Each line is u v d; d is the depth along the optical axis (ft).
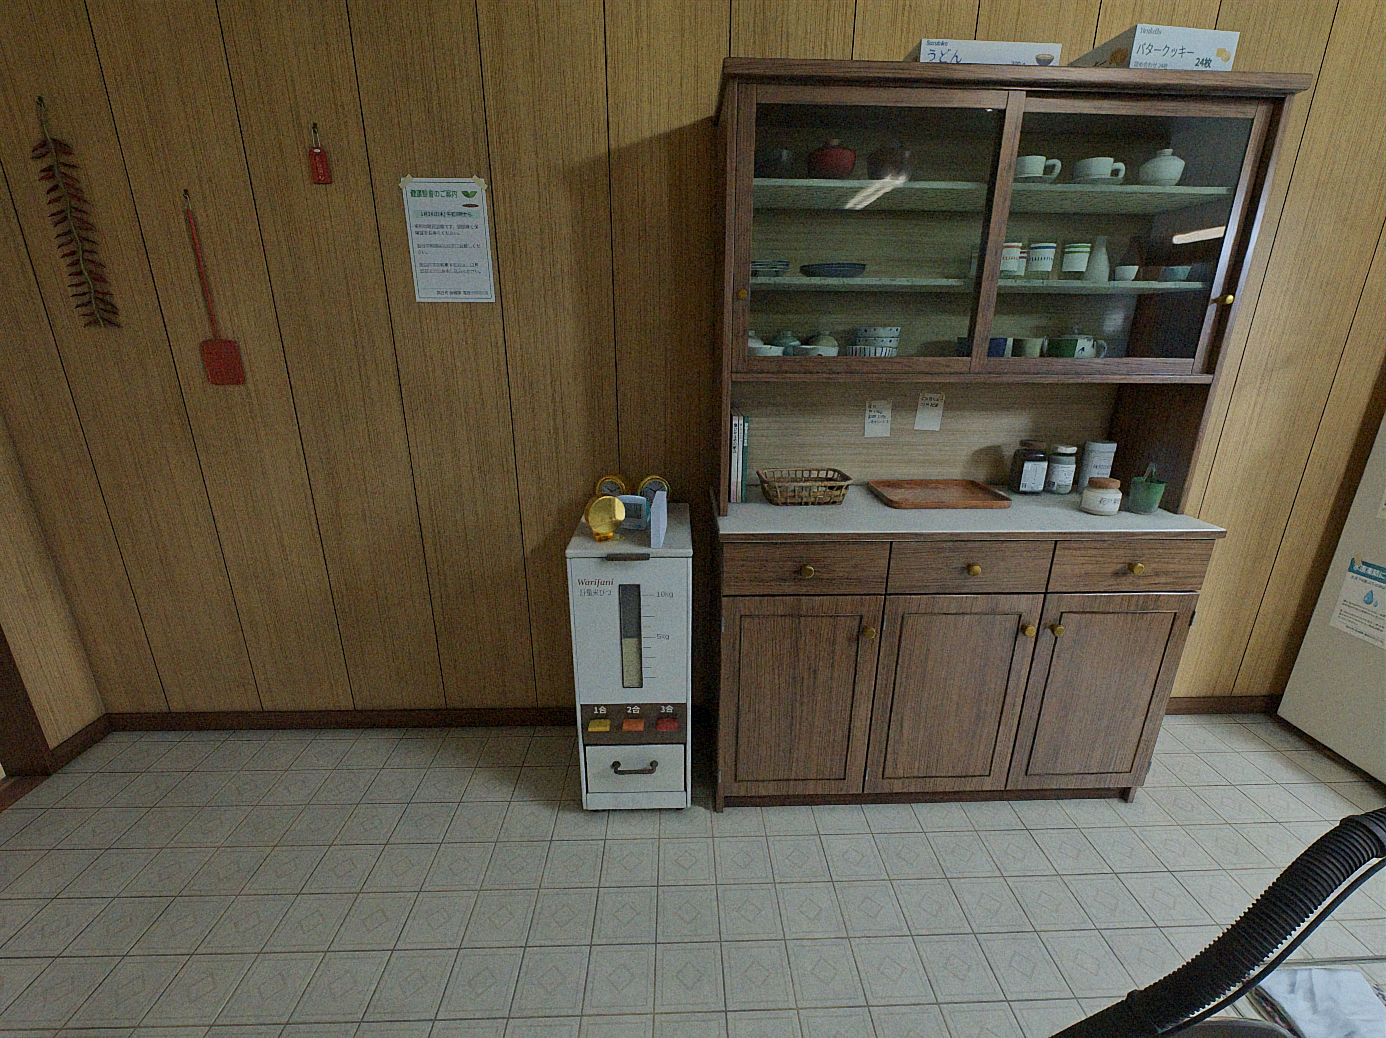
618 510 5.074
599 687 5.233
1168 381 4.915
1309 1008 3.989
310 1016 4.018
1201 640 6.983
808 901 4.866
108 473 5.945
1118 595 5.095
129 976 4.250
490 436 5.963
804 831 5.547
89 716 6.590
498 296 5.563
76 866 5.113
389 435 5.925
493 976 4.283
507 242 5.424
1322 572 6.760
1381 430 5.956
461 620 6.576
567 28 4.940
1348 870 1.762
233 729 6.860
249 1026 3.955
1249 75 4.191
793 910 4.790
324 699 6.825
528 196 5.315
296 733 6.827
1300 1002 4.027
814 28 4.998
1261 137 4.445
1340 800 5.929
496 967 4.344
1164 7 5.032
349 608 6.486
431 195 5.282
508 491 6.143
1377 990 4.123
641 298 5.612
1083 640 5.220
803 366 4.797
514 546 6.330
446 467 6.044
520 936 4.568
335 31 4.890
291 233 5.340
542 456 6.043
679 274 5.558
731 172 4.334
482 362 5.741
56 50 4.859
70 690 6.383
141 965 4.325
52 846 5.307
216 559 6.262
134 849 5.289
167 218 5.267
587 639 5.083
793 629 5.088
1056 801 5.913
